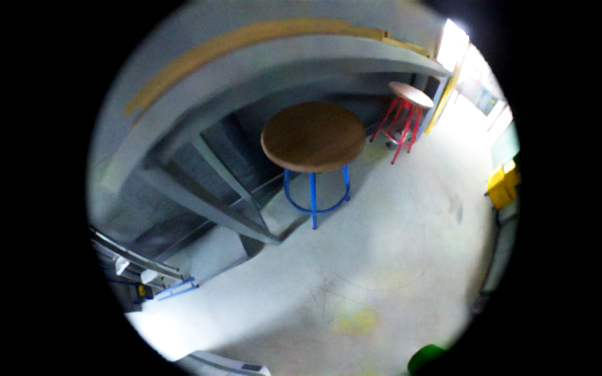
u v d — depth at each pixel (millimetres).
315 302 569
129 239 325
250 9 138
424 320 338
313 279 639
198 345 326
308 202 858
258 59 88
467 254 446
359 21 259
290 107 464
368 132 1029
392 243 668
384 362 240
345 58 158
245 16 153
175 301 512
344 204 826
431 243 600
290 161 338
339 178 914
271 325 502
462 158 863
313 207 584
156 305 432
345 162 328
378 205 794
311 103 465
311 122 411
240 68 87
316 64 152
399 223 716
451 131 1089
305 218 813
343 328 460
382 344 337
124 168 58
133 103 56
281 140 380
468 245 476
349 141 353
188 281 604
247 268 691
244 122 466
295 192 900
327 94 560
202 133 362
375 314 472
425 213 707
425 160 908
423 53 201
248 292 615
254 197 786
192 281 628
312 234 763
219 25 142
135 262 291
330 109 437
